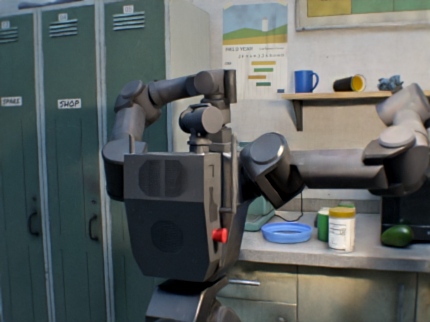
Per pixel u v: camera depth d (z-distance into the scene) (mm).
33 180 2022
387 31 1964
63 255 2003
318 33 2057
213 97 1375
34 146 2007
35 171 2015
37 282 2061
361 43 2003
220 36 2200
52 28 1933
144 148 1280
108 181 1298
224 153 1126
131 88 1459
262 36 2137
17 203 2061
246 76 2175
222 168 1126
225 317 1192
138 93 1446
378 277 1468
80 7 1884
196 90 1456
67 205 1975
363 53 2003
